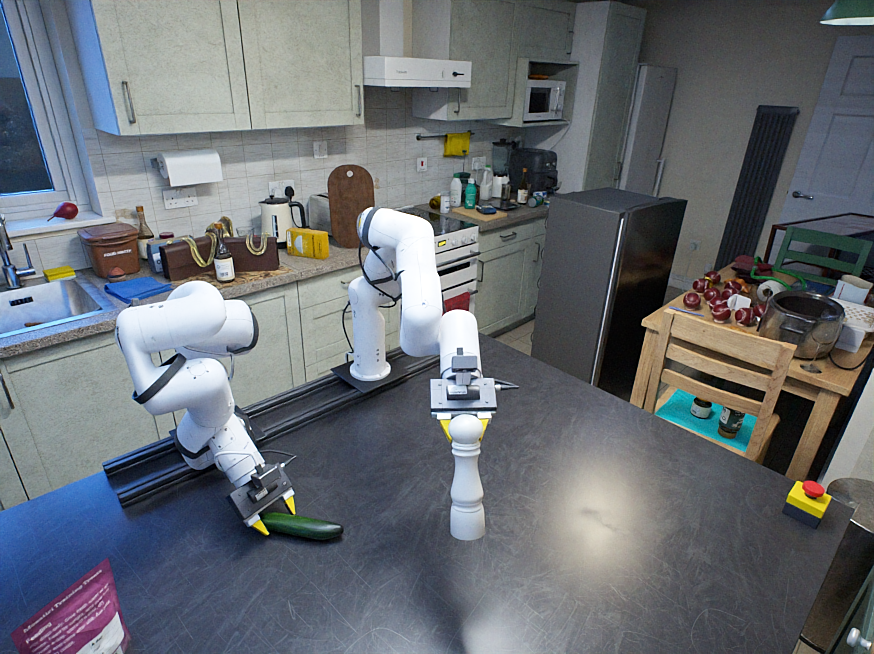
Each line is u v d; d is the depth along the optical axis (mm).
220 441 1054
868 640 1015
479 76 3034
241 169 2518
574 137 3726
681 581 1009
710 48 4007
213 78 2009
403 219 1111
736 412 1923
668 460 1332
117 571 990
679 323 1826
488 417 892
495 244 3229
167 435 2073
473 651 874
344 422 1433
